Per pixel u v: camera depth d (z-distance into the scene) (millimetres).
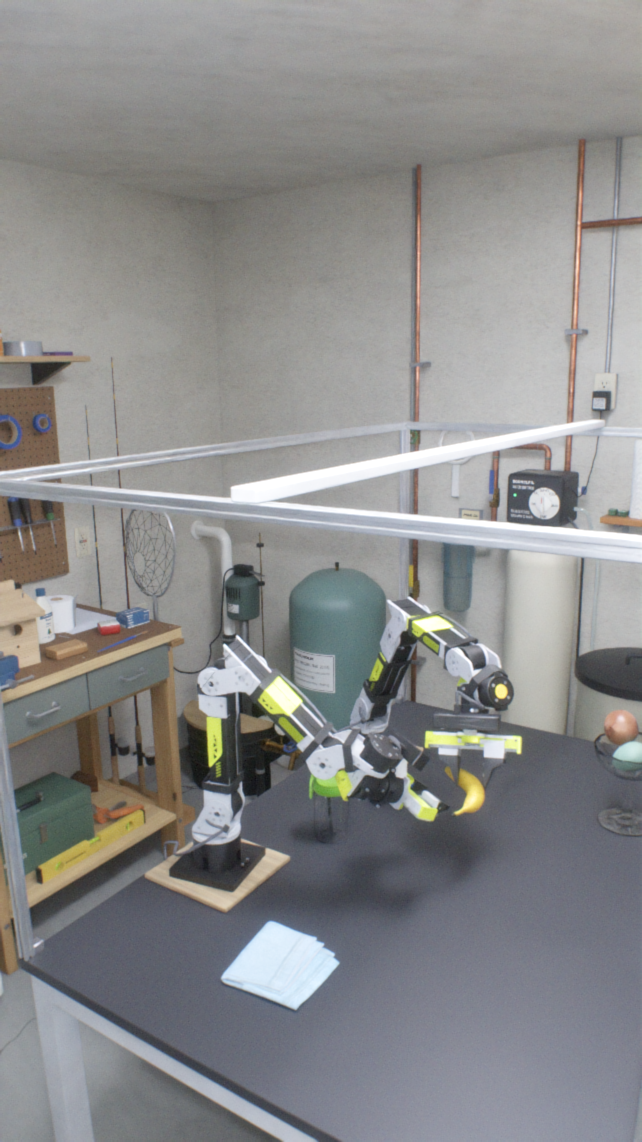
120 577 3341
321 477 988
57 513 3017
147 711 3565
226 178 3046
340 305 3237
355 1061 1164
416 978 1327
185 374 3493
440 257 2962
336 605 3078
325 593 3107
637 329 2635
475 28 1703
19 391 2818
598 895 1529
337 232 3176
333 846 1711
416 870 1622
